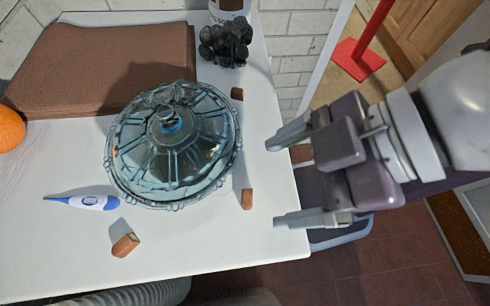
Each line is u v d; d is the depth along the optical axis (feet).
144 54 1.286
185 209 0.908
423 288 3.209
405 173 0.435
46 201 0.894
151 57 1.276
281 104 3.092
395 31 5.490
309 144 4.381
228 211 0.913
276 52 2.264
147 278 0.780
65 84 1.126
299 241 0.869
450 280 3.281
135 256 0.811
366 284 3.195
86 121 1.102
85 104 1.065
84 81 1.146
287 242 0.865
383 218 3.703
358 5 7.068
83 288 0.756
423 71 3.979
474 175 1.395
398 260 3.383
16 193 0.904
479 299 3.177
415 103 0.407
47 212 0.873
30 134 1.047
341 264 3.311
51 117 1.083
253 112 1.191
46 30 1.267
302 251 0.851
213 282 3.104
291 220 0.642
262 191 0.966
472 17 3.134
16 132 0.935
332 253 3.382
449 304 3.125
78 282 0.761
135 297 1.403
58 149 1.015
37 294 0.740
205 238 0.856
